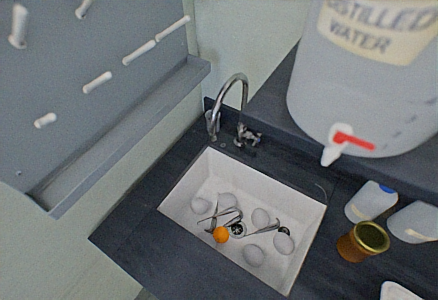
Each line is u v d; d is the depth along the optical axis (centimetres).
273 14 58.2
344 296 59.3
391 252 64.7
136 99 65.7
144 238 70.0
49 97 45.0
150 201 76.7
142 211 74.9
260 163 82.9
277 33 61.0
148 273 64.5
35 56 40.4
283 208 91.0
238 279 62.7
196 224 94.0
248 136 82.7
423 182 33.7
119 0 48.3
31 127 44.6
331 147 31.3
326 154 32.5
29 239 56.8
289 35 59.6
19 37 35.6
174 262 65.8
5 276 57.1
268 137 87.4
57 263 68.1
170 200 83.4
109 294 102.8
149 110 65.5
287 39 60.6
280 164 82.3
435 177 34.1
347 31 25.7
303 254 69.4
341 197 74.3
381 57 24.9
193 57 74.6
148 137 78.2
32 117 44.0
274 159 83.6
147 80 64.8
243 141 86.7
